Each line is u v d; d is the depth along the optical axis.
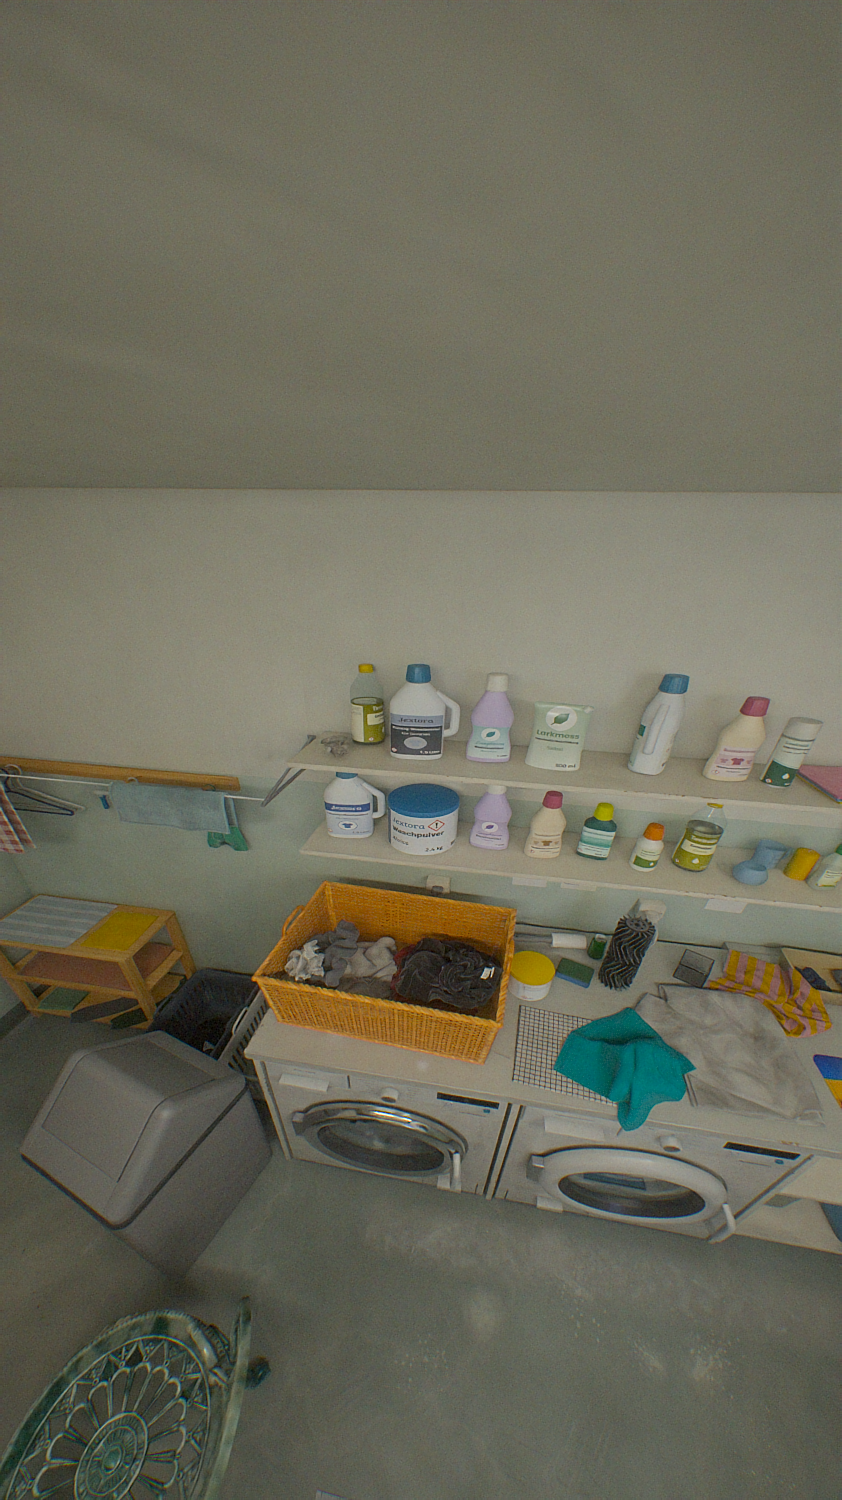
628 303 0.278
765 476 0.758
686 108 0.160
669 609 1.046
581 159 0.181
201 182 0.197
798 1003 1.314
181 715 1.402
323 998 1.110
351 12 0.135
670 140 0.172
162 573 1.177
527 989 1.296
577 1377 1.179
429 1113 1.235
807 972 1.423
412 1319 1.262
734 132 0.168
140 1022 1.973
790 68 0.146
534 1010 1.291
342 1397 1.142
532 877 1.213
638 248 0.230
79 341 0.346
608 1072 1.117
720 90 0.154
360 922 1.504
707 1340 1.241
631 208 0.205
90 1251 1.370
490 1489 1.033
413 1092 1.176
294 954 1.230
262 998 1.944
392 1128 1.213
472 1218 1.461
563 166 0.184
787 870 1.227
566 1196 1.294
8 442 0.667
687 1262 1.380
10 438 0.644
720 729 1.175
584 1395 1.153
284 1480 1.037
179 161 0.187
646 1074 1.051
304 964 1.192
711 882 1.199
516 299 0.277
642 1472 1.057
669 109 0.160
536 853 1.269
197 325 0.318
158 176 0.194
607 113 0.162
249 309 0.296
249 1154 1.444
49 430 0.597
